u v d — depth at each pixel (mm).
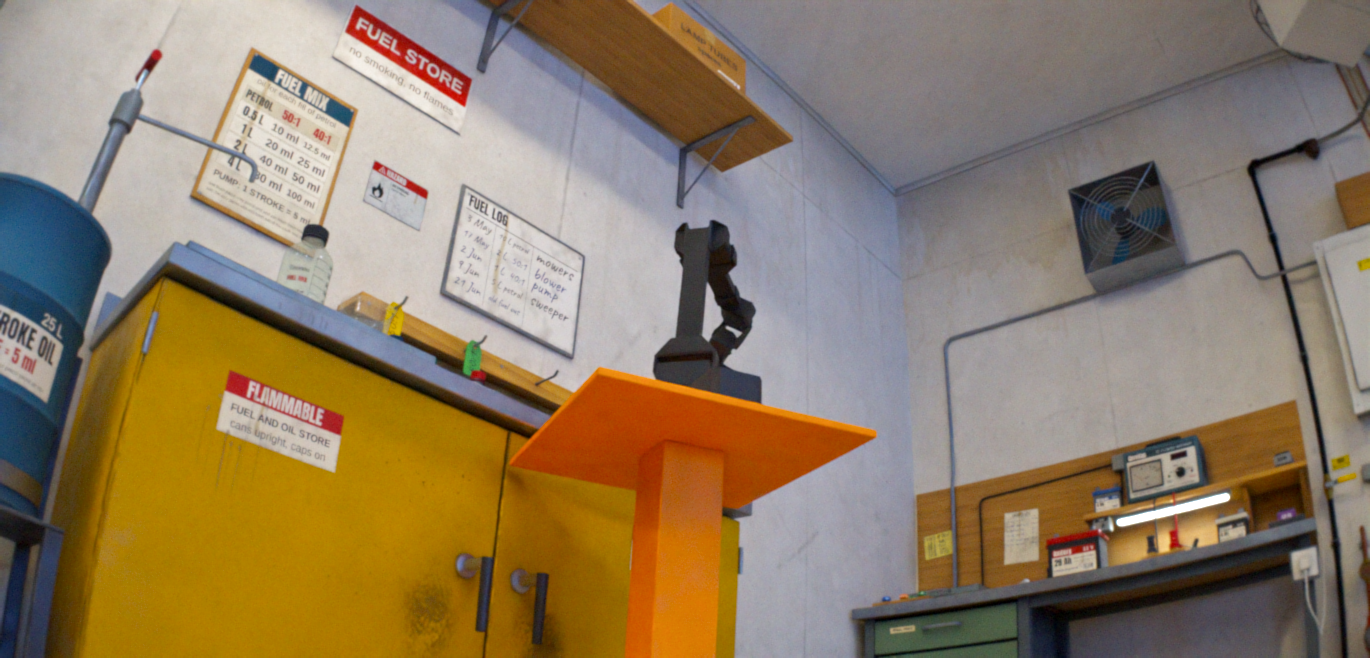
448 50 2386
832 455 1397
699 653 1253
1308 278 2862
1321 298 2797
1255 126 3212
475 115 2407
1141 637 2869
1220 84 3392
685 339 1509
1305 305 2841
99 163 1242
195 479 1105
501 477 1526
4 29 1386
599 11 2548
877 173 4359
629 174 2859
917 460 3850
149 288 1201
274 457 1211
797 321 3404
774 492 3004
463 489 1458
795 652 2865
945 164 4273
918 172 4351
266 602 1135
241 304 1231
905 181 4425
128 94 1299
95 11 1571
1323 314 2773
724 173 3291
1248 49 3249
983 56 3587
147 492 1043
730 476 1509
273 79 1912
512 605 1465
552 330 2410
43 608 896
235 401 1184
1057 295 3666
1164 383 3184
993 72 3665
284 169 1889
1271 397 2838
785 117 3793
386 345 1389
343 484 1288
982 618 2839
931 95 3846
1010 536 3390
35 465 1003
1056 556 2807
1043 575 3229
